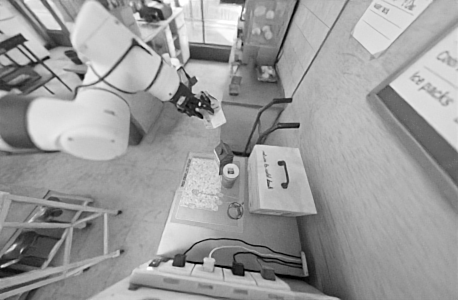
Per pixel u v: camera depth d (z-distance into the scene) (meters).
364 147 0.383
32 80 1.835
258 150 0.573
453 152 0.224
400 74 0.312
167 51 2.140
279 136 1.028
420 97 0.274
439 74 0.251
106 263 1.106
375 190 0.342
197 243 0.526
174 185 1.501
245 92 1.078
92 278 1.051
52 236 1.113
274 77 1.205
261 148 0.579
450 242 0.220
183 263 0.351
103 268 1.088
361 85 0.415
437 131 0.245
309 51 0.735
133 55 0.265
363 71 0.414
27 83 1.792
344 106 0.470
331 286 0.428
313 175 0.587
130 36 0.259
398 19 0.333
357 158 0.400
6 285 0.497
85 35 0.219
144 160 1.659
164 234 0.537
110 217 1.296
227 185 0.594
